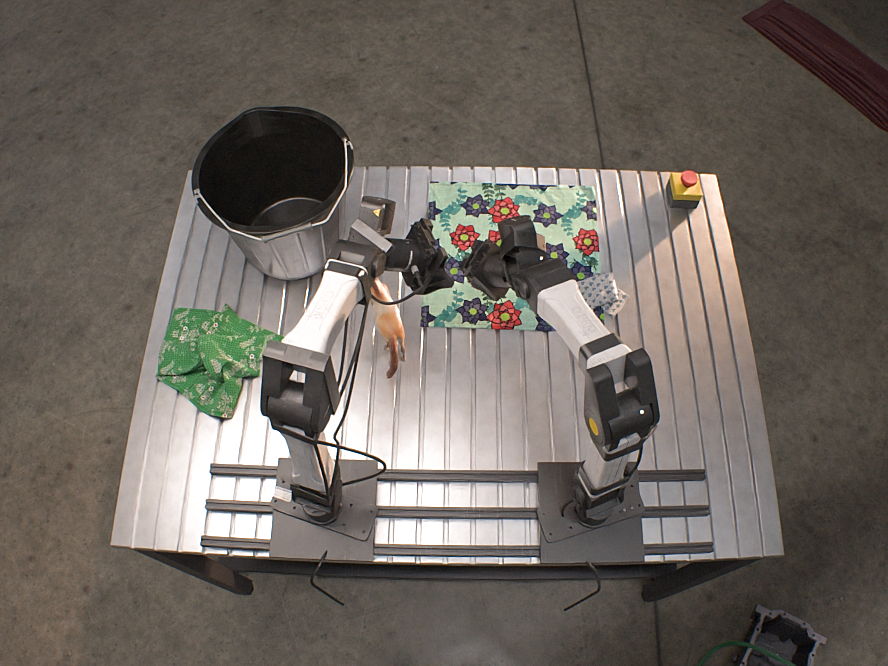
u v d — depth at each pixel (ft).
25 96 10.345
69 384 8.016
